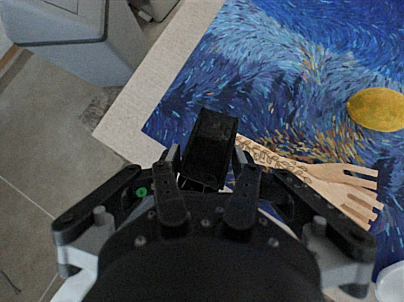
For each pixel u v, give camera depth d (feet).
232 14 1.398
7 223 4.008
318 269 0.221
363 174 1.163
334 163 1.134
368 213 1.062
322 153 1.194
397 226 1.104
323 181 1.079
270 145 1.199
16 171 4.204
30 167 4.209
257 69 1.312
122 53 3.041
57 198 4.066
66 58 2.961
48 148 4.273
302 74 1.291
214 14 1.406
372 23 1.345
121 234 0.260
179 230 0.244
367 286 0.247
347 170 1.170
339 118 1.230
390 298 0.996
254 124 1.243
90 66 3.290
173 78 1.324
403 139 1.192
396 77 1.267
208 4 1.423
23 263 3.855
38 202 4.065
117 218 0.357
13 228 3.986
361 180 1.110
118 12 2.957
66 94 4.497
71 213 0.287
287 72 1.299
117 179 0.383
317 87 1.272
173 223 0.243
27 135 4.346
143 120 1.277
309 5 1.389
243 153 0.504
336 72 1.288
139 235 0.258
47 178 4.151
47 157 4.237
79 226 0.277
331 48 1.321
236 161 0.491
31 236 3.944
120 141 1.256
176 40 1.378
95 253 0.256
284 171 0.401
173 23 1.404
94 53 2.838
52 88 4.538
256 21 1.380
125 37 3.199
